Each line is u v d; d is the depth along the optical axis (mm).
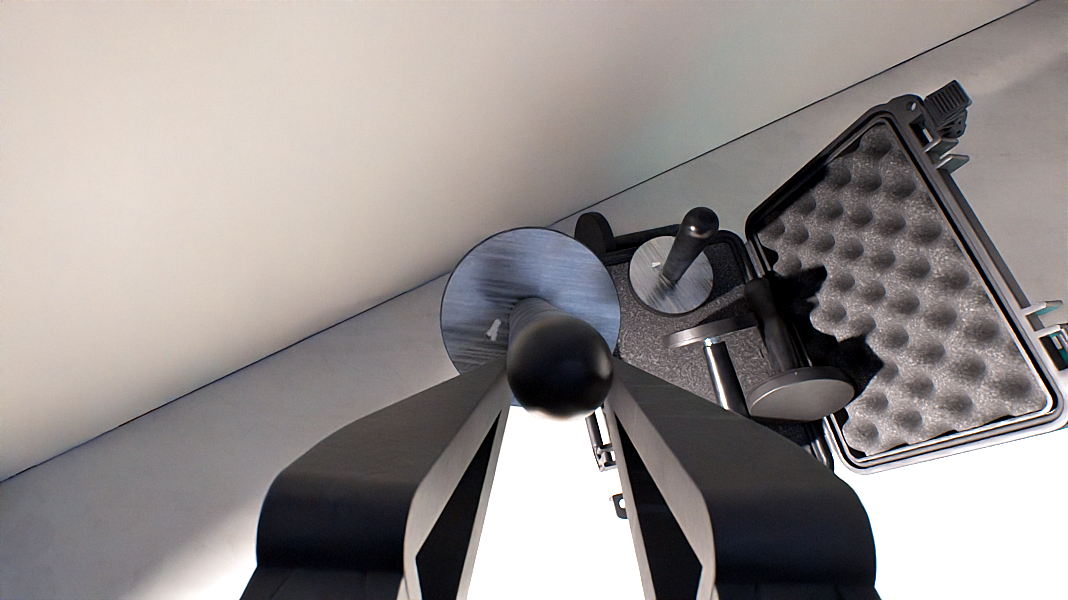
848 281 380
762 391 355
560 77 381
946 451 313
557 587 422
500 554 433
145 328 395
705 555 69
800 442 390
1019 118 581
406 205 419
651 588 98
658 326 429
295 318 477
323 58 285
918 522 429
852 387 349
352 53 291
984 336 301
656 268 436
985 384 295
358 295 494
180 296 385
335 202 380
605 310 202
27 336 347
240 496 459
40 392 399
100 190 287
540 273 200
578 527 439
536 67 362
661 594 96
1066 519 381
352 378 496
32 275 311
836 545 66
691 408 100
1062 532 385
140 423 487
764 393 353
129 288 355
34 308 331
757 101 538
